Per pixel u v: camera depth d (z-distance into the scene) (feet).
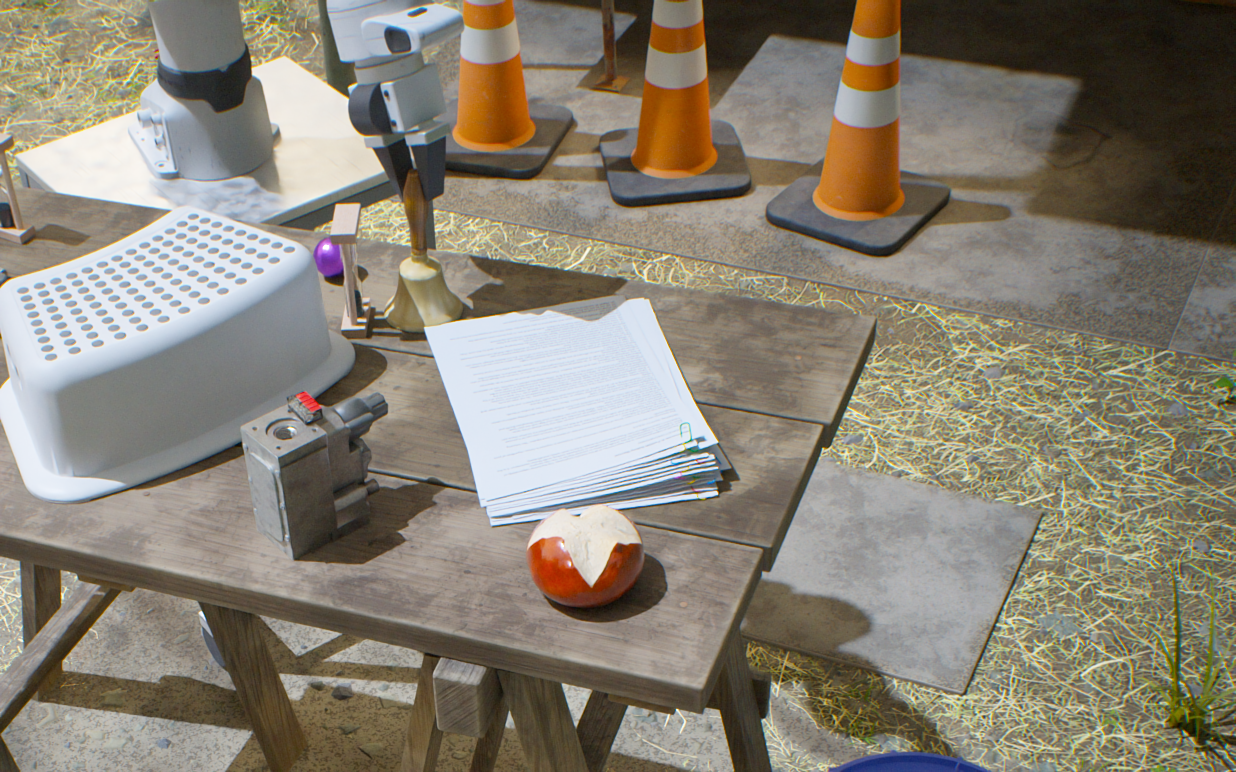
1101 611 9.143
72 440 5.892
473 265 6.747
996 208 11.668
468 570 5.595
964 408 10.320
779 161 12.261
